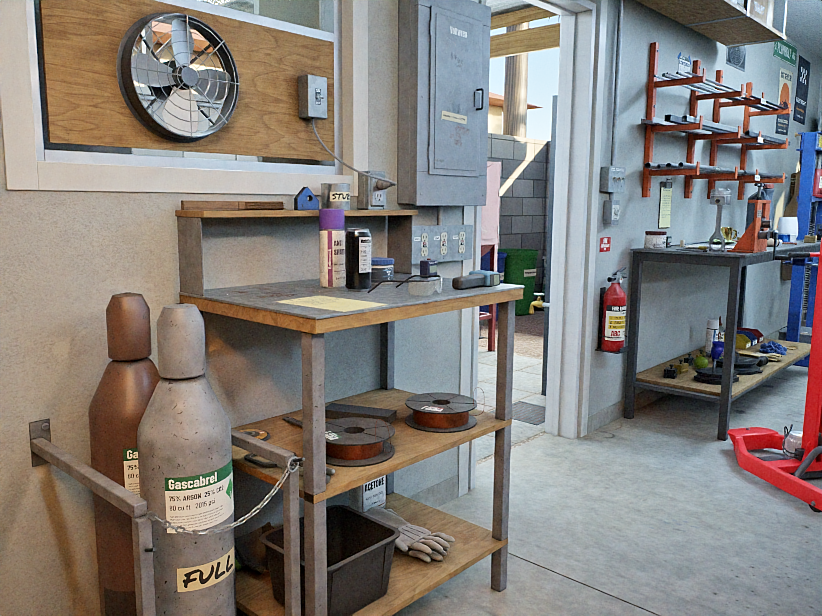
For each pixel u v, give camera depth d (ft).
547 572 6.979
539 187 25.620
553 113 12.646
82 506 5.217
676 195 12.887
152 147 5.432
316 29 6.530
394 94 7.190
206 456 4.306
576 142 10.355
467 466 8.813
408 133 7.174
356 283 5.673
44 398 4.932
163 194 5.433
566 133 10.408
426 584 5.781
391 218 7.231
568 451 10.392
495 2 15.515
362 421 5.727
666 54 11.931
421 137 7.119
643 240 12.031
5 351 4.712
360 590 5.348
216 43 5.678
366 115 6.902
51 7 4.792
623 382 12.035
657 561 7.212
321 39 6.543
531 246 25.635
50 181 4.791
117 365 4.802
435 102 7.180
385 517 6.679
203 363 4.418
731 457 10.204
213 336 5.899
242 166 6.089
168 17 5.385
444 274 8.103
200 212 5.256
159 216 5.428
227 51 5.674
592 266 10.714
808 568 7.099
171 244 5.527
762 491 9.000
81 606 5.292
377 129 7.064
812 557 7.322
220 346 5.961
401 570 5.997
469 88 7.566
